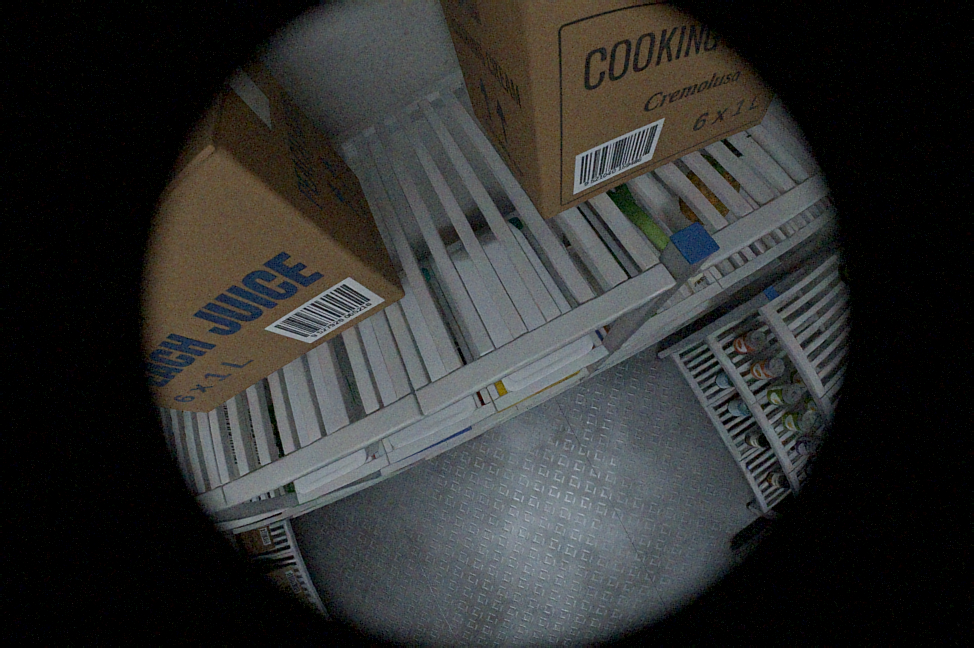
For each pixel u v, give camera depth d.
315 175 0.242
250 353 0.277
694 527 1.276
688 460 1.376
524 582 1.338
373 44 0.366
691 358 1.517
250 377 0.312
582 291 0.294
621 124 0.239
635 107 0.227
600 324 0.283
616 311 0.282
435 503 1.528
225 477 0.302
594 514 1.383
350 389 0.671
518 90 0.204
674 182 0.313
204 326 0.217
